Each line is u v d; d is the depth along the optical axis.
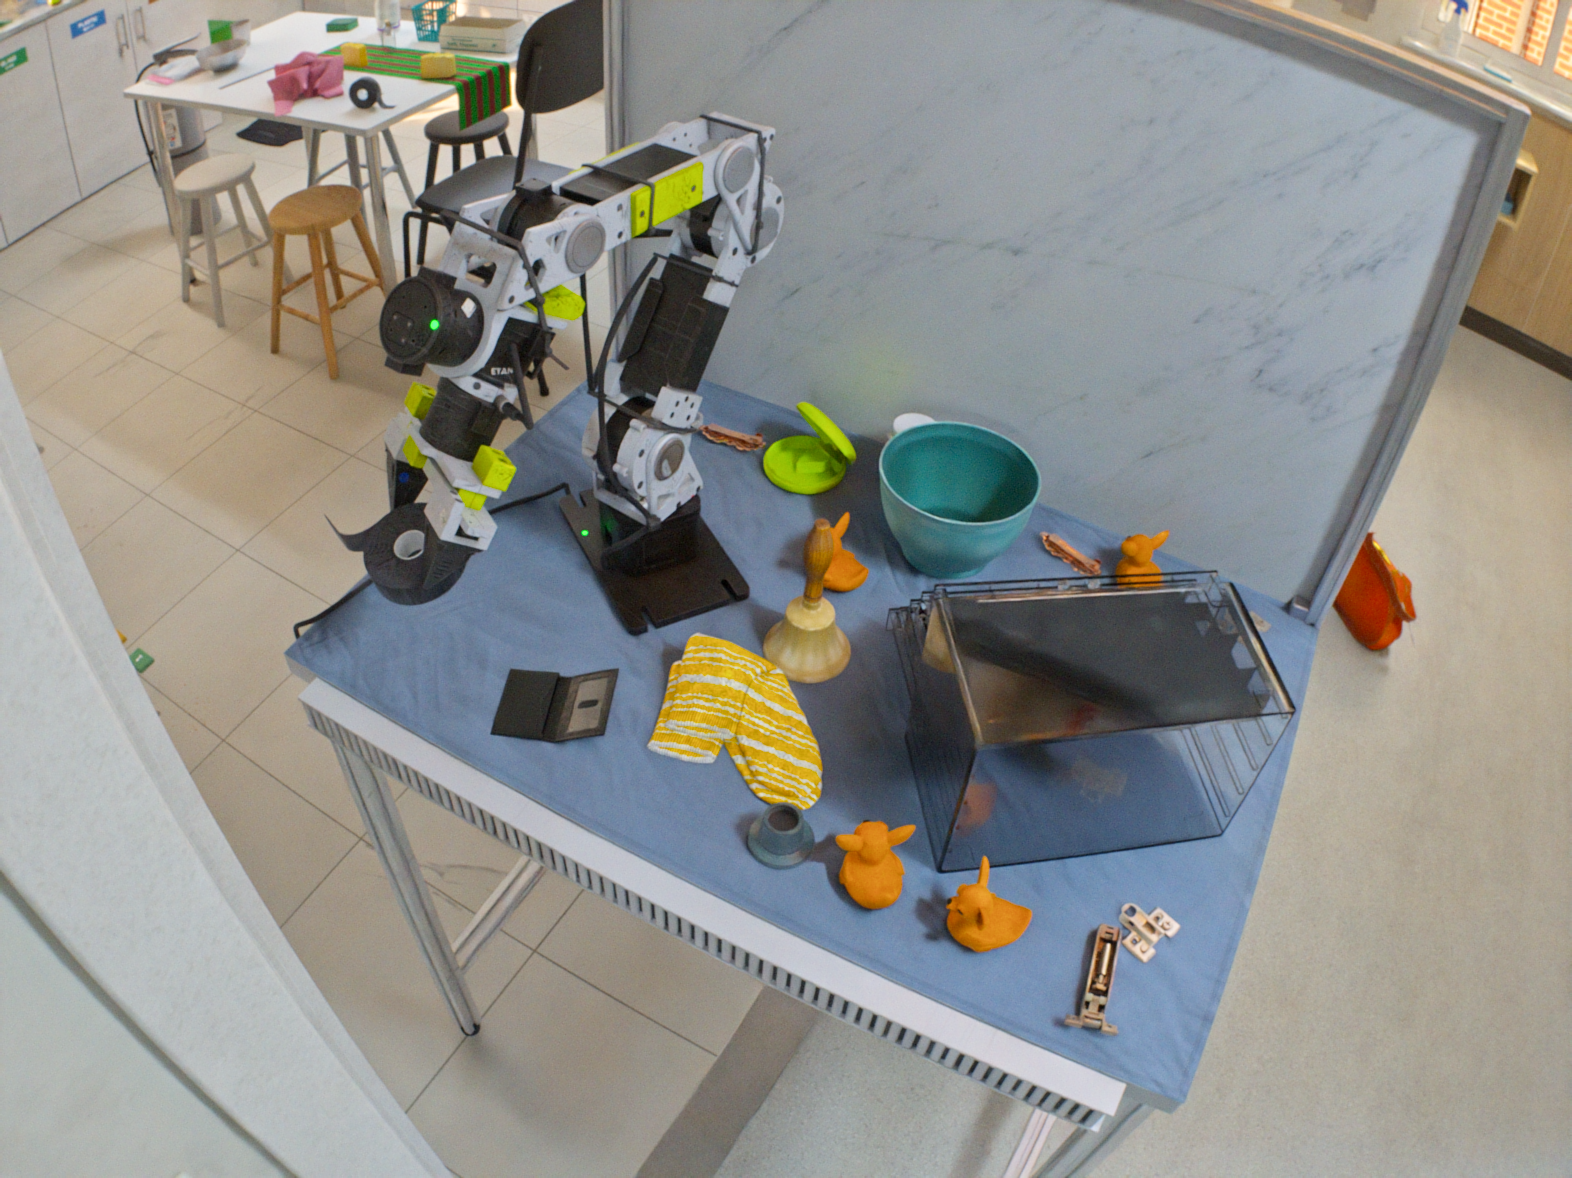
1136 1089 0.792
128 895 0.297
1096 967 0.859
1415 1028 1.732
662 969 1.815
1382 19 3.066
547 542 1.172
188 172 2.943
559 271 0.793
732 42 1.061
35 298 3.297
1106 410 1.135
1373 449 0.996
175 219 3.135
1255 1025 1.755
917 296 1.162
